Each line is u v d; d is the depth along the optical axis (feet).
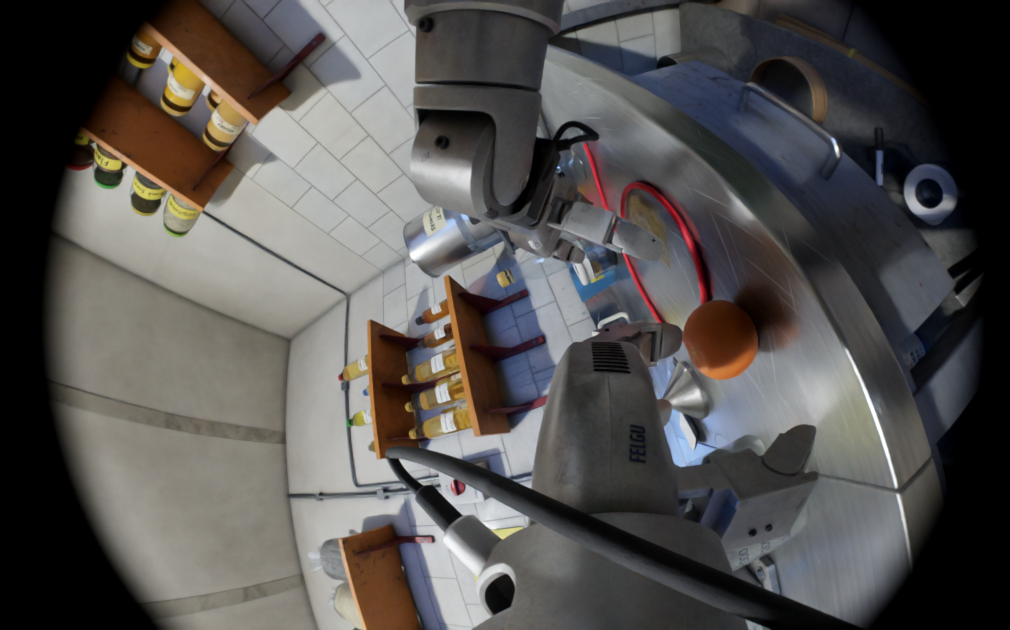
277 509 3.034
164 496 1.433
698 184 0.516
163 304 2.325
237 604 1.443
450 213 2.473
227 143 1.289
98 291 1.208
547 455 0.207
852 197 0.366
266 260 3.074
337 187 2.674
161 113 0.861
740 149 0.541
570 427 0.214
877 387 0.192
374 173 2.715
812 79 0.794
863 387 0.208
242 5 0.681
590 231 0.636
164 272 2.193
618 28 1.774
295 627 1.893
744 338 0.478
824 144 0.434
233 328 3.642
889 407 0.170
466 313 2.664
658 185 0.716
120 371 1.414
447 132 0.319
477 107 0.273
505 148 0.324
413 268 3.906
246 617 1.410
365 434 3.159
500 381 2.727
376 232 3.479
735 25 1.106
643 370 0.270
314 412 3.754
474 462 2.505
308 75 1.506
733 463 0.204
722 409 0.848
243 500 2.567
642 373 0.263
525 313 2.903
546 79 1.097
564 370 0.284
